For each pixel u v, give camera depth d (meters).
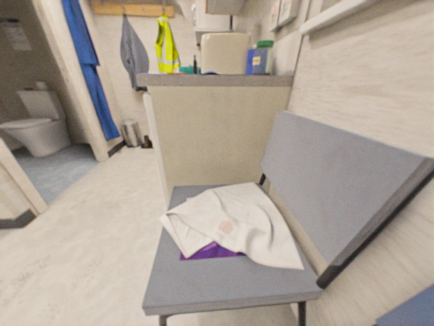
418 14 0.257
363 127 0.351
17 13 1.776
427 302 0.185
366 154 0.259
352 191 0.273
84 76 1.623
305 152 0.396
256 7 0.935
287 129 0.488
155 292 0.339
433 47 0.242
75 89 1.544
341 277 0.423
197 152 0.718
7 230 1.032
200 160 0.739
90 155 2.118
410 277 0.280
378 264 0.331
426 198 0.256
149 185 1.497
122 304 0.688
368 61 0.336
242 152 0.738
